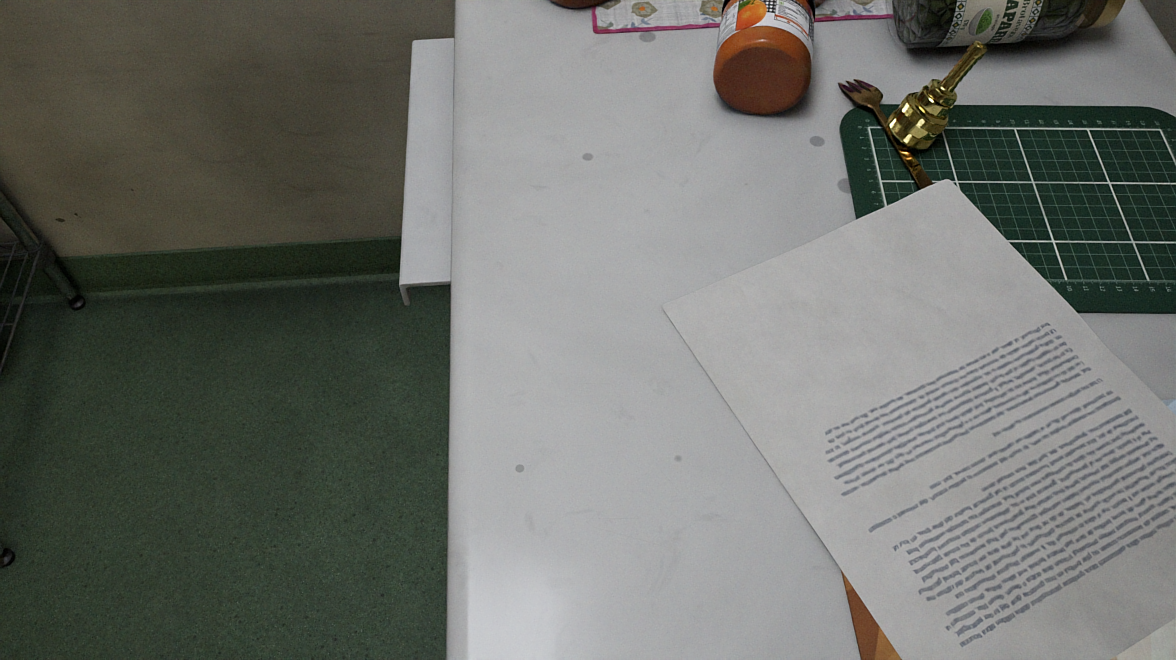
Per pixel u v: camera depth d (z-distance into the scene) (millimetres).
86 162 1387
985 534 478
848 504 488
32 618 1317
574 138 646
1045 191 608
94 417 1500
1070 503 487
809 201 610
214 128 1350
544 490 498
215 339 1582
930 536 478
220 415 1499
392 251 1600
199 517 1400
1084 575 465
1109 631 449
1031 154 627
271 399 1514
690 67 685
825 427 514
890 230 591
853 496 490
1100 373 532
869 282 569
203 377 1540
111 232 1517
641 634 455
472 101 668
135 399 1518
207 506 1410
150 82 1274
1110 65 680
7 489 1431
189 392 1524
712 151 637
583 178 625
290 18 1205
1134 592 459
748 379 534
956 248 581
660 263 583
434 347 1566
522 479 502
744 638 453
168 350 1571
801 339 549
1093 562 468
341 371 1542
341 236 1564
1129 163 621
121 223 1501
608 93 671
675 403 527
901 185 613
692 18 715
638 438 515
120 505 1413
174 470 1445
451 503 500
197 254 1572
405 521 1392
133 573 1353
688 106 662
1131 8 717
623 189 619
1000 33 658
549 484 500
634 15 718
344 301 1622
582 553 478
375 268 1635
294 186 1459
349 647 1289
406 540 1375
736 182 621
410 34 1239
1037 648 445
